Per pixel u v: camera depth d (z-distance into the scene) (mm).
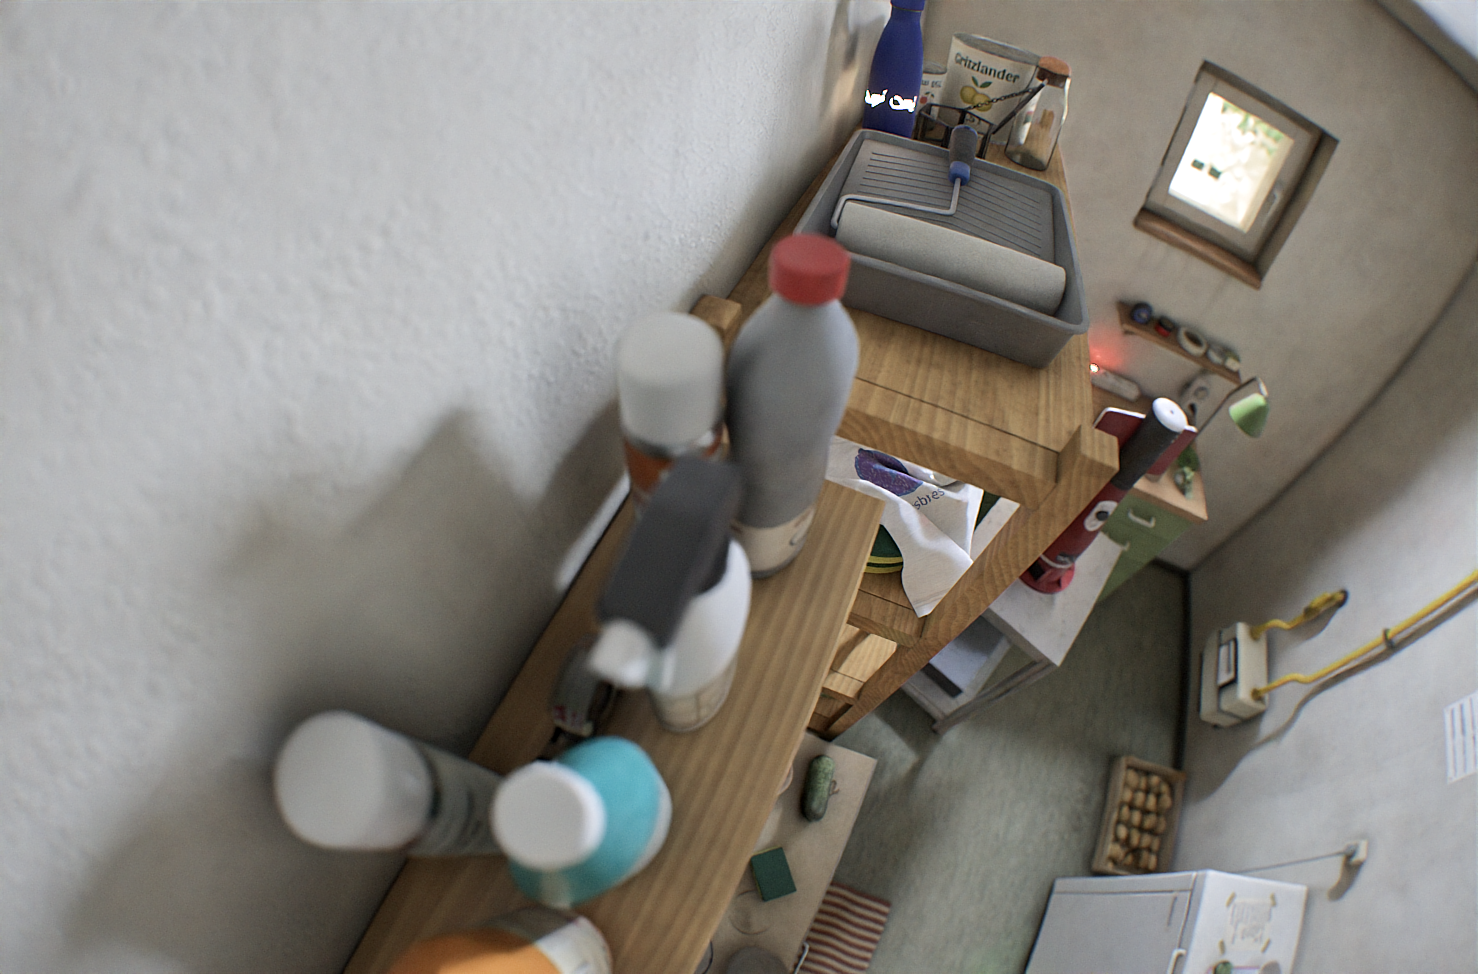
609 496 442
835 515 462
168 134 86
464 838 229
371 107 138
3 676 74
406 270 183
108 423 99
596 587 426
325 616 200
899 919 1549
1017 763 1840
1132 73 1030
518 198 222
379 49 129
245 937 171
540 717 369
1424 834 460
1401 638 817
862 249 530
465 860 309
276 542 167
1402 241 774
